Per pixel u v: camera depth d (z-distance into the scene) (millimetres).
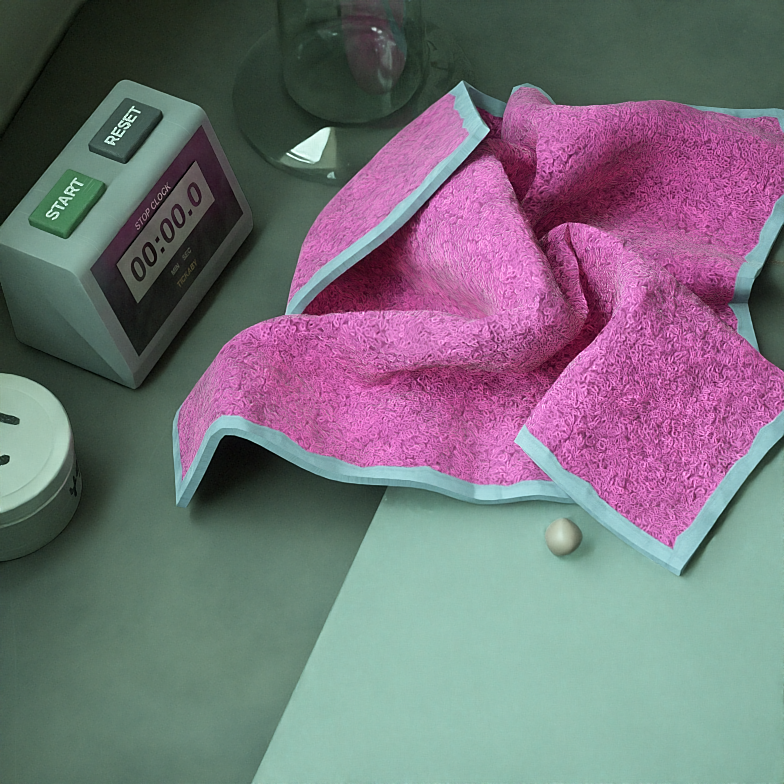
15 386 769
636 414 757
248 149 890
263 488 782
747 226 849
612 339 750
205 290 834
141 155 794
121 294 784
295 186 876
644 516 749
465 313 807
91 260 766
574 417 748
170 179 798
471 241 768
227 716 723
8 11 884
